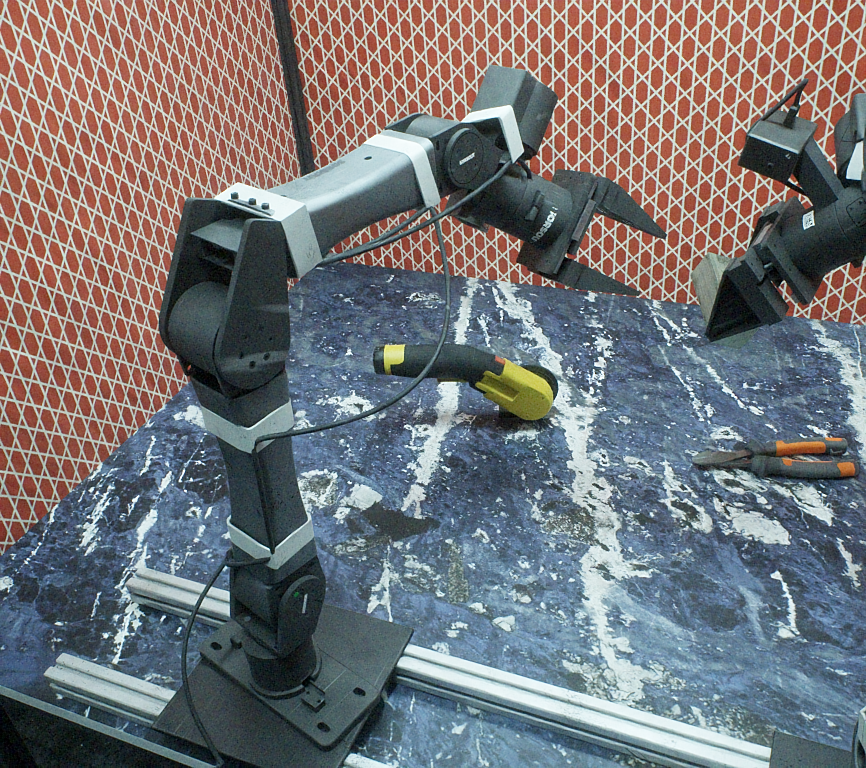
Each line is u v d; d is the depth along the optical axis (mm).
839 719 827
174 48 1238
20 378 1087
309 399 1326
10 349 1066
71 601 1032
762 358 1312
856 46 1155
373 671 871
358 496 1139
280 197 651
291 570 775
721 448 1155
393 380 1348
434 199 742
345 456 1208
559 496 1107
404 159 711
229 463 739
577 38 1287
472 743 839
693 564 997
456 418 1256
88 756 1859
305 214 640
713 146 1298
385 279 1617
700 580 977
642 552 1018
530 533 1058
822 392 1233
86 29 1091
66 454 1178
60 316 1129
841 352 1308
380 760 832
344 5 1398
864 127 780
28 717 1952
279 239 631
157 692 880
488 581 1002
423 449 1206
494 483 1137
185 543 1095
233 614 838
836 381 1251
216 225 663
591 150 1374
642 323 1420
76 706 911
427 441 1219
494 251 1545
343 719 818
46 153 1066
